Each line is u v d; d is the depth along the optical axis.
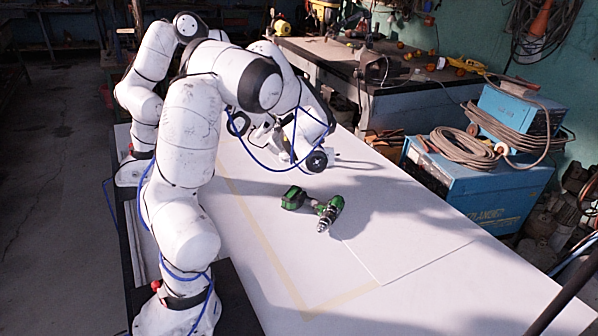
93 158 3.056
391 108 2.668
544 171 1.910
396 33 4.278
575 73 2.636
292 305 0.927
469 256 1.143
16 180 2.686
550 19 2.725
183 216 0.611
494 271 1.092
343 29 5.261
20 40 5.538
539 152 1.801
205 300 0.763
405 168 2.218
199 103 0.535
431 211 1.341
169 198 0.647
